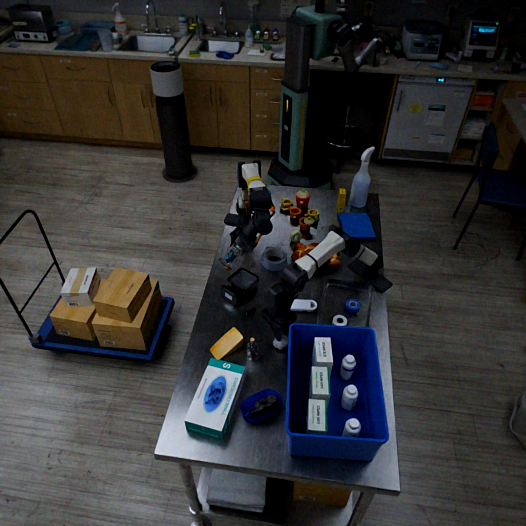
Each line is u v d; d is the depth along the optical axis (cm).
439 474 223.2
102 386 258.6
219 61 372.9
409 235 352.7
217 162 429.5
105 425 241.8
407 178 409.4
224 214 372.2
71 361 270.7
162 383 259.9
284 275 154.6
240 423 147.9
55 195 391.9
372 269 189.1
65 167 423.8
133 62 386.8
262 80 380.9
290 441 132.7
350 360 152.9
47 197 389.8
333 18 297.1
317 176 369.5
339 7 359.1
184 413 150.4
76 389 257.3
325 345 153.8
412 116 383.8
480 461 227.7
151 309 260.1
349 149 431.5
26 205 381.7
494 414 245.8
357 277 195.3
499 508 212.1
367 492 147.2
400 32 394.8
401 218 367.9
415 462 227.4
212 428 139.9
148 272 324.3
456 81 359.2
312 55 313.9
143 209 377.3
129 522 208.2
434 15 383.8
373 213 227.3
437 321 291.8
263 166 424.3
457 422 242.6
